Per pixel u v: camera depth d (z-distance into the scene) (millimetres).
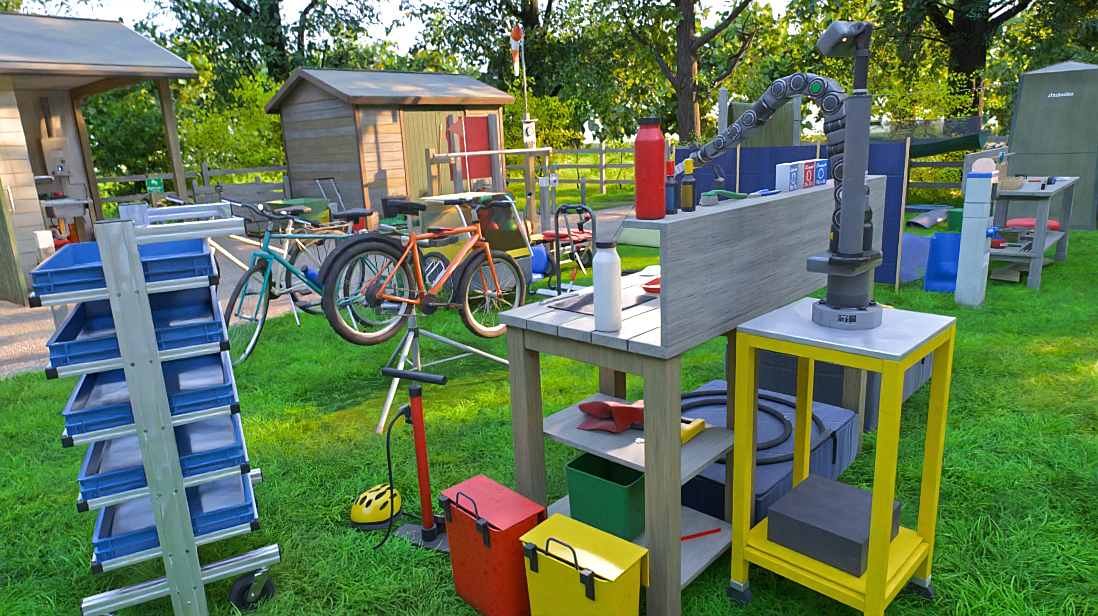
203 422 2296
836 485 2010
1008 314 4673
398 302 3455
